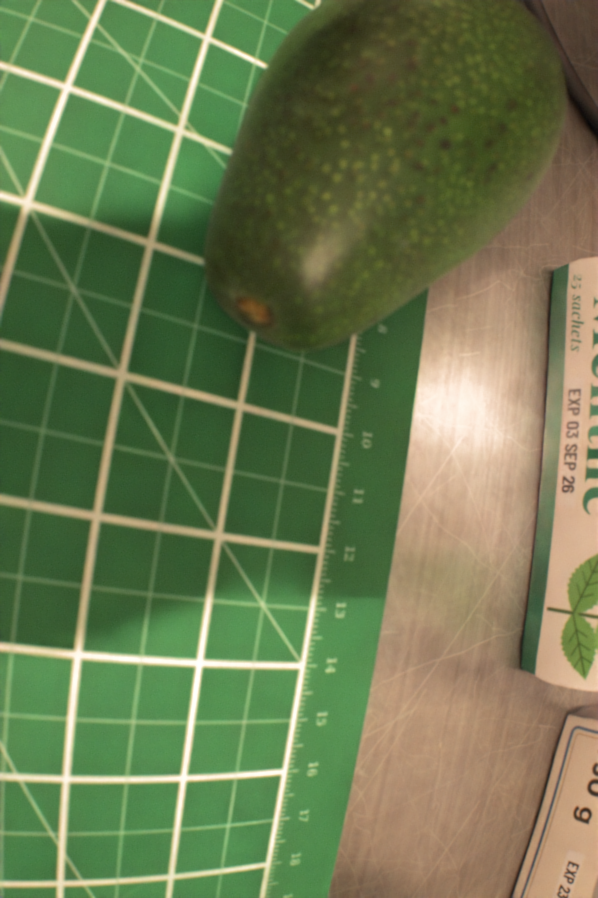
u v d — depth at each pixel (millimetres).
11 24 107
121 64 121
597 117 224
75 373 118
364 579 156
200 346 132
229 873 134
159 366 127
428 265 114
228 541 136
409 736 169
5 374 110
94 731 118
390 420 161
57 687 114
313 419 148
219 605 134
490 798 191
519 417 195
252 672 138
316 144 101
